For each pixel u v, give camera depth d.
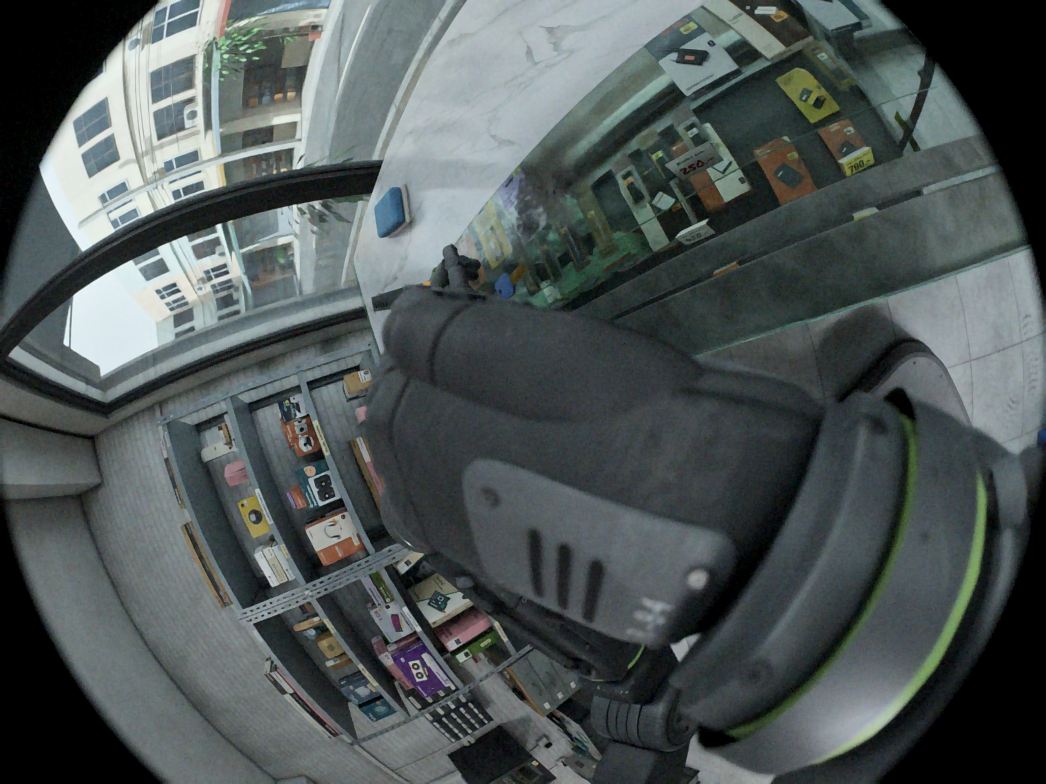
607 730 0.194
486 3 0.191
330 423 1.639
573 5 0.142
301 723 1.009
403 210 0.450
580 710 1.549
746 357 0.972
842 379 0.709
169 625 0.765
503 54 0.217
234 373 1.370
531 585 0.054
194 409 0.923
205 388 1.258
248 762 0.564
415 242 0.470
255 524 1.039
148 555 0.834
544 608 0.059
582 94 0.188
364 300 0.790
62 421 0.392
